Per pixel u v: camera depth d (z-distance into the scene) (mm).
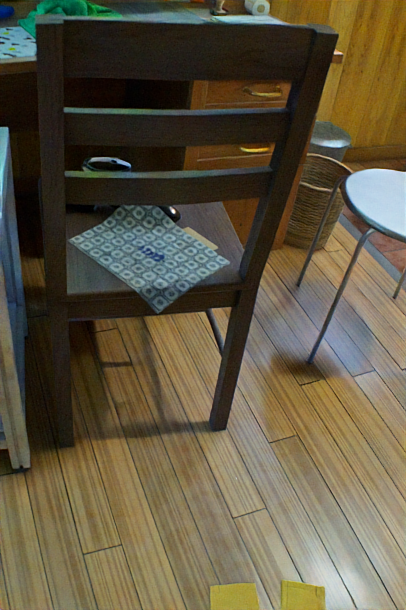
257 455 1245
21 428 1064
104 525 1095
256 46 677
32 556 1032
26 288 1654
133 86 1747
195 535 1087
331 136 2039
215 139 774
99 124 739
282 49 688
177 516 1119
